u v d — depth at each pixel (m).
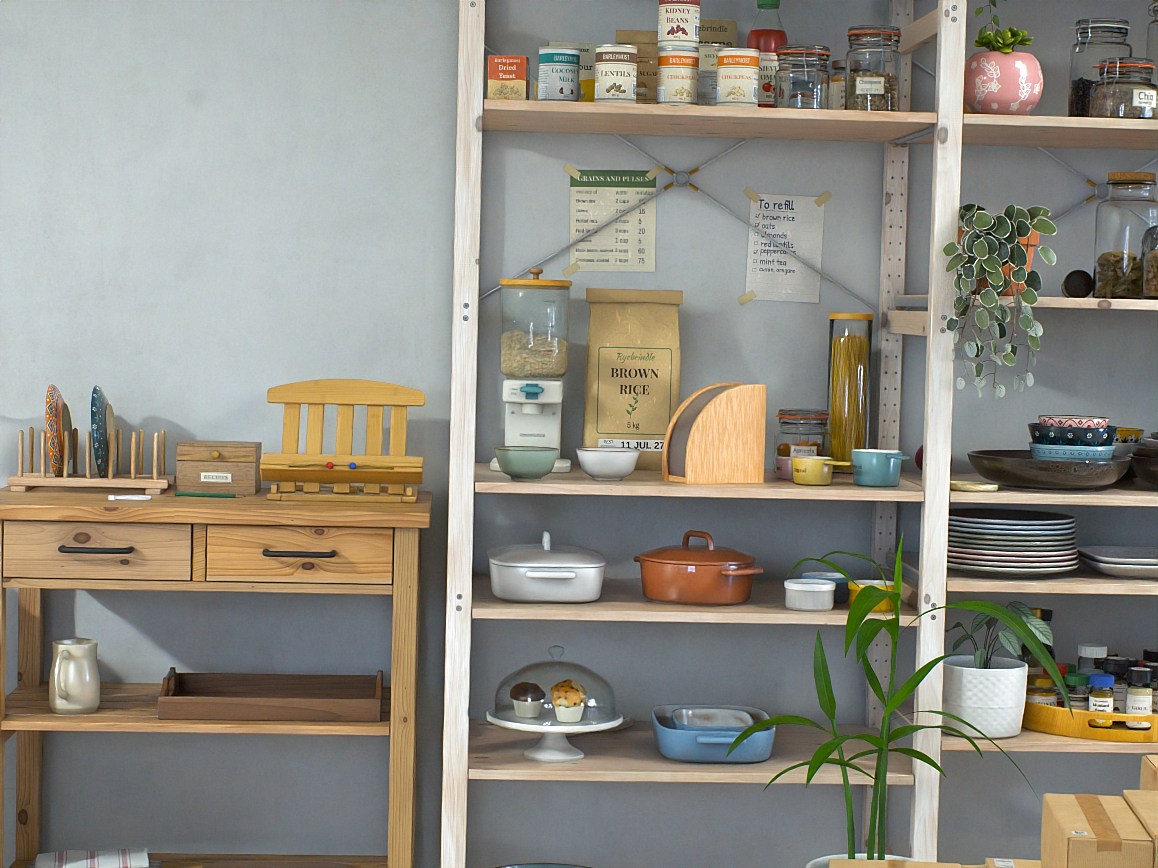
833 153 4.527
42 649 4.457
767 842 4.604
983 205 4.550
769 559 4.569
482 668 4.550
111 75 4.438
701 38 4.409
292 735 4.537
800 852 4.609
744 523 4.562
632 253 4.515
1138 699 4.171
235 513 4.031
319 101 4.464
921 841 4.095
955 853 4.627
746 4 4.499
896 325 4.413
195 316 4.476
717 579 4.120
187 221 4.464
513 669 4.554
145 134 4.449
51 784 4.516
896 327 4.412
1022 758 4.623
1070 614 4.611
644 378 4.396
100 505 4.028
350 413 4.312
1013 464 4.111
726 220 4.523
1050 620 4.425
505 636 4.549
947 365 4.045
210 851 4.542
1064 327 4.574
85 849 4.528
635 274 4.519
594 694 4.566
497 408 4.520
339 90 4.465
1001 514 4.324
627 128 4.323
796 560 4.572
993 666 4.243
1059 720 4.162
